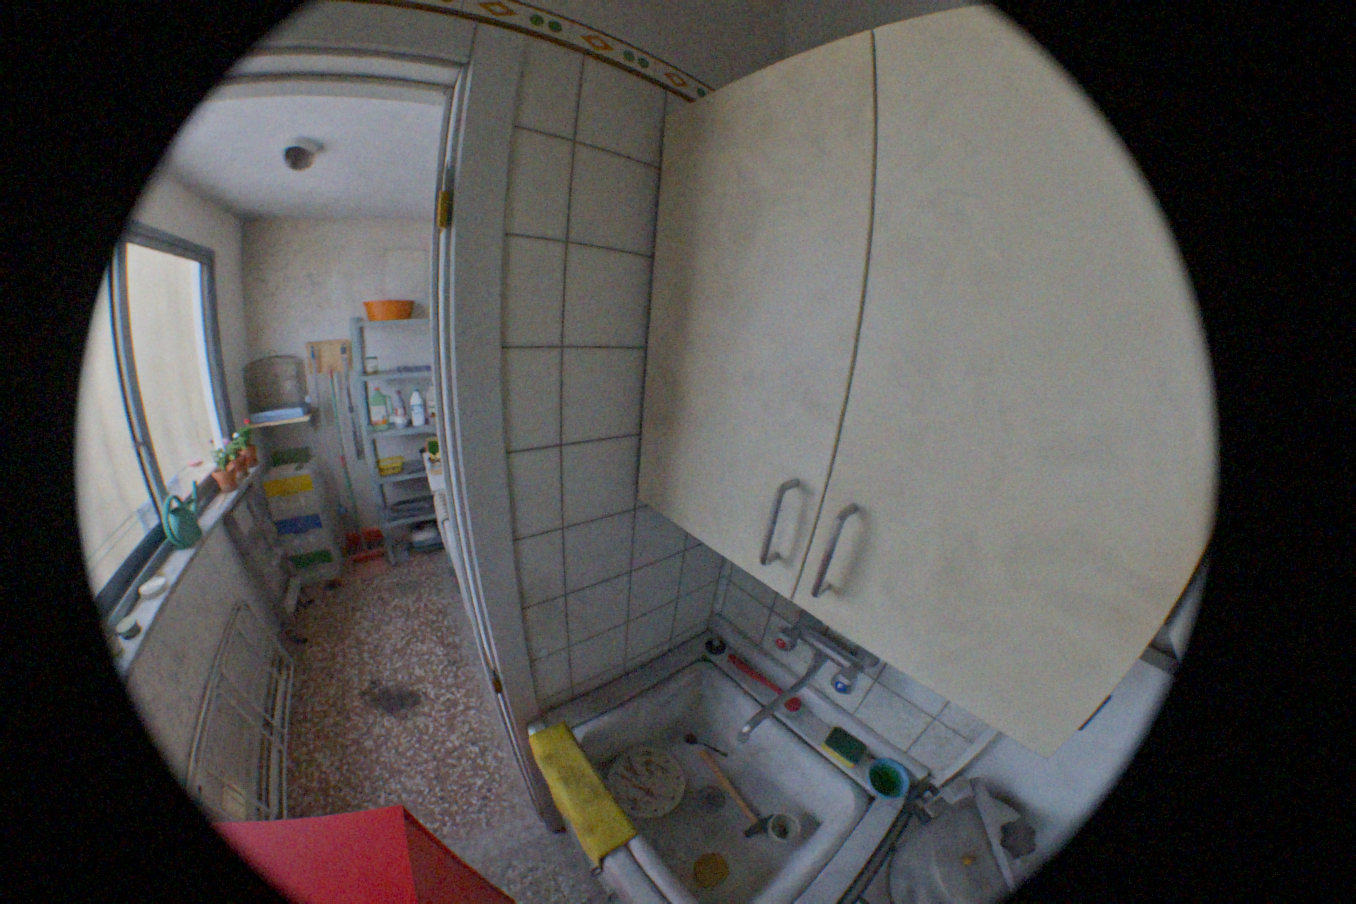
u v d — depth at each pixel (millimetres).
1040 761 312
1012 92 137
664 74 420
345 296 1869
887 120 227
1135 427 136
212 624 877
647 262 538
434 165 1225
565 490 588
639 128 444
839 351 329
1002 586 226
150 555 628
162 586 571
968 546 251
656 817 632
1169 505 116
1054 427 187
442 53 257
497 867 816
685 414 530
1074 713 161
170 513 736
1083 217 135
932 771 508
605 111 407
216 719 681
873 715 632
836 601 367
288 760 918
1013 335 202
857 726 643
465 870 439
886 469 309
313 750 1010
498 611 564
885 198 256
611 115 414
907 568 299
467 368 425
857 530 340
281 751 938
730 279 422
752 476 446
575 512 613
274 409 1755
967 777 416
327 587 1981
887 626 318
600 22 338
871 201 268
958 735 475
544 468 552
